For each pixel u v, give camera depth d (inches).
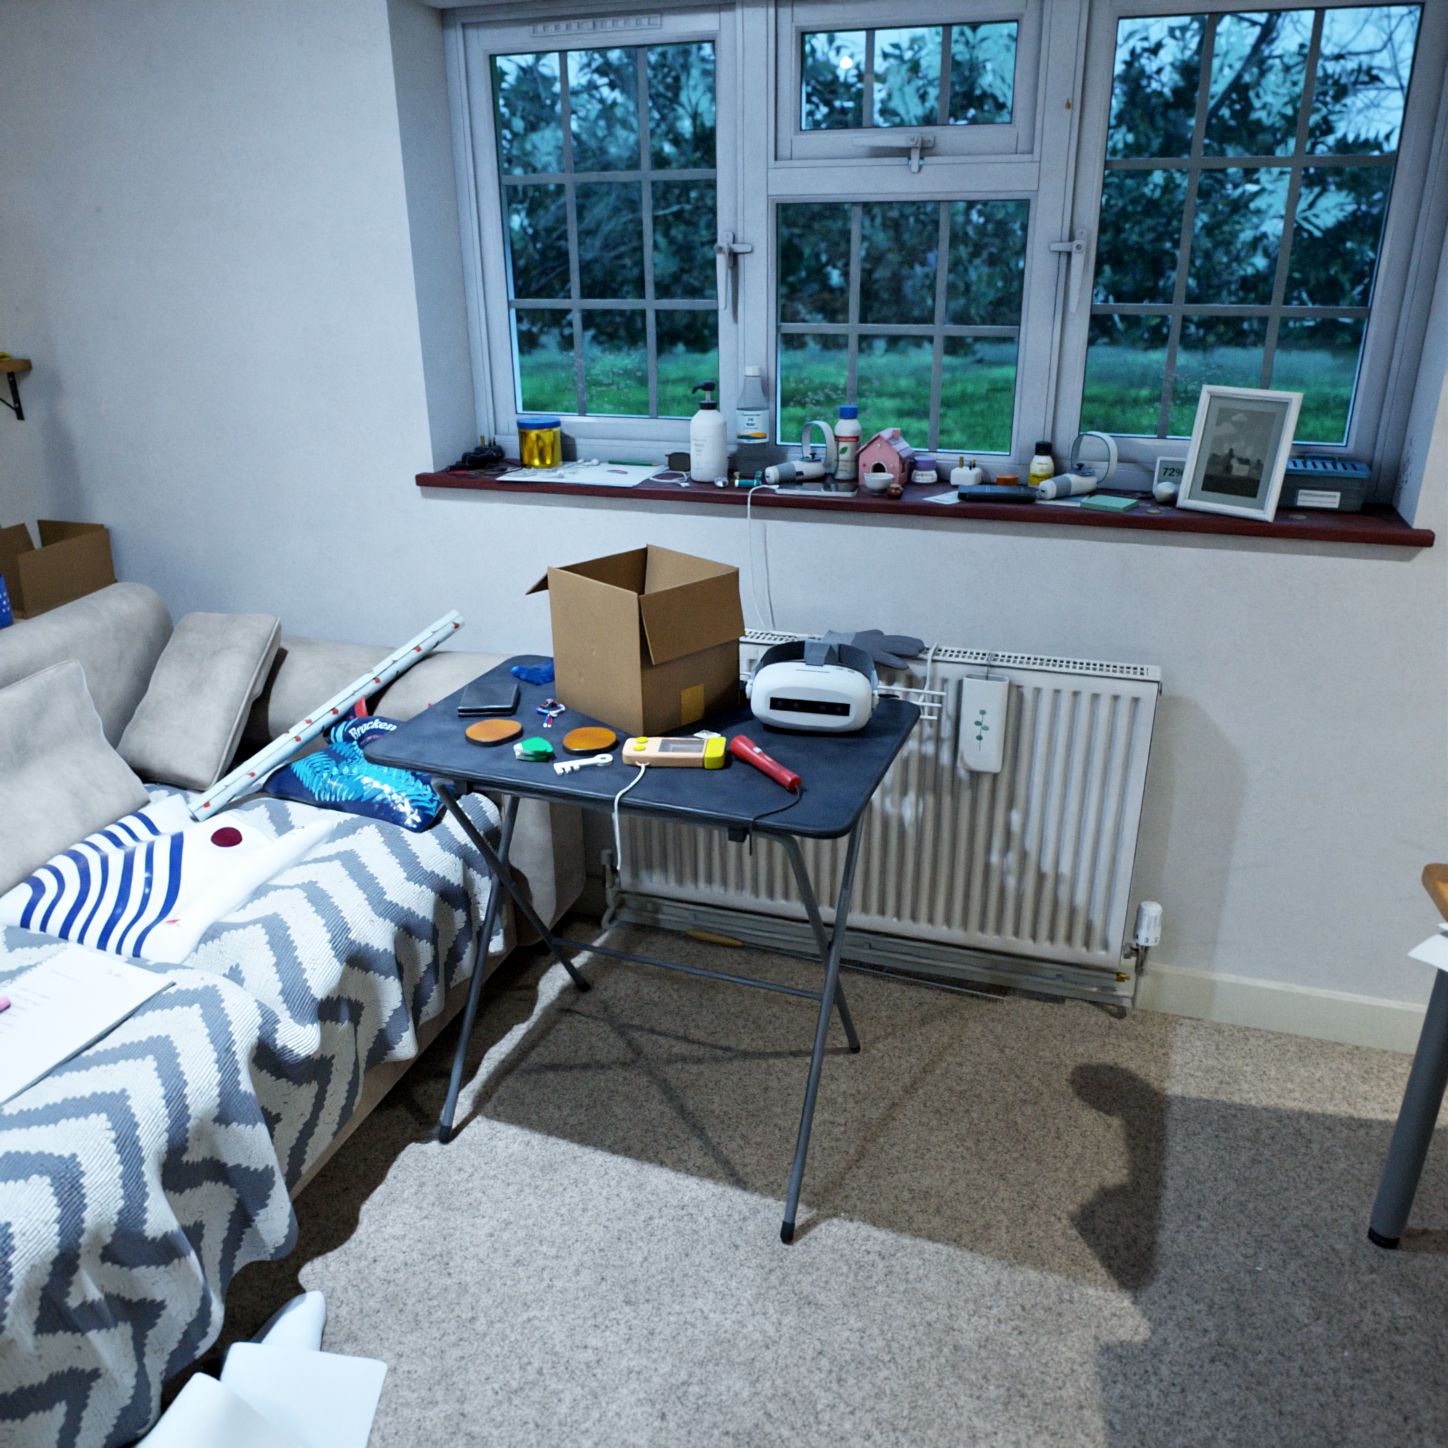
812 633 91.98
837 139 85.54
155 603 97.29
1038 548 84.10
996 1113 83.46
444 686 92.54
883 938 98.50
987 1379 64.01
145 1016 64.47
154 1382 59.70
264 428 100.80
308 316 95.49
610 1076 87.67
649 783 66.65
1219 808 86.96
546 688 80.68
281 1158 69.78
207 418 102.26
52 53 93.91
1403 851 83.87
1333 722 82.12
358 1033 76.42
